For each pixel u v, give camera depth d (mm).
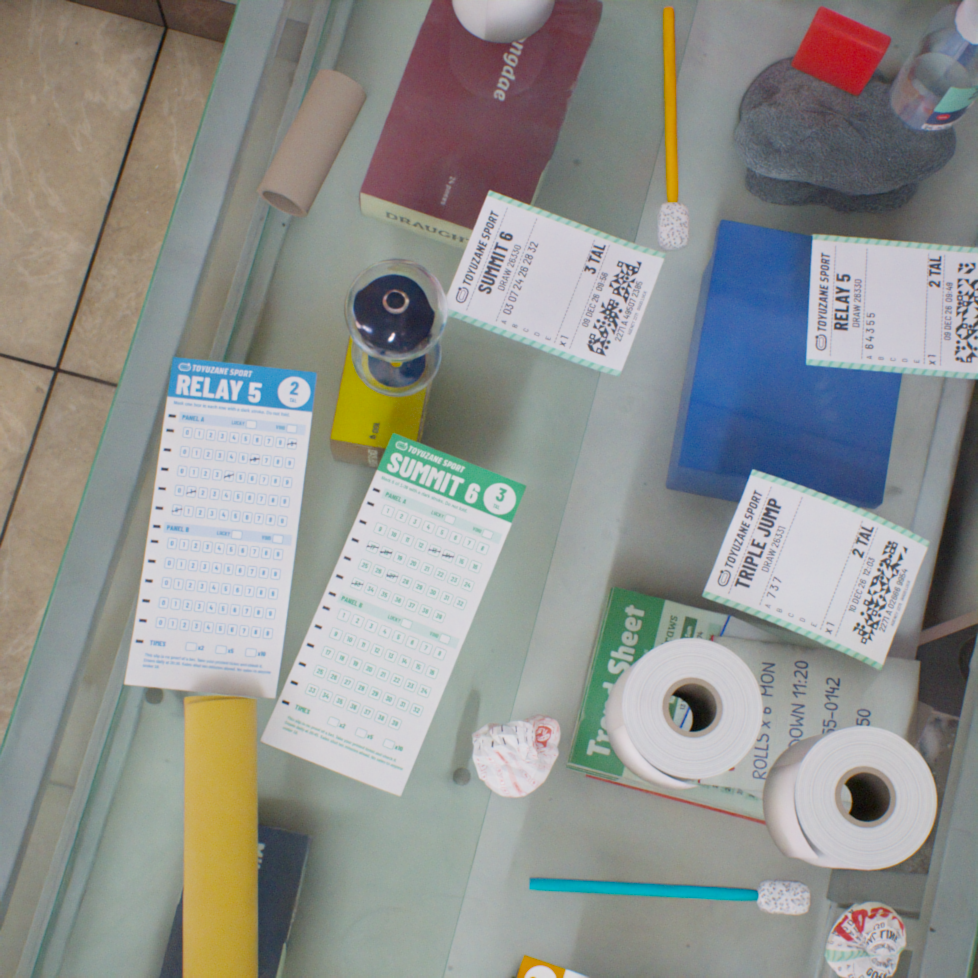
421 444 1017
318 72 1038
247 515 1005
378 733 982
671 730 912
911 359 1038
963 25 962
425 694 989
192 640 988
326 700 986
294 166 1015
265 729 977
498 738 949
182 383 1018
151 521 1002
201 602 994
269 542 1002
